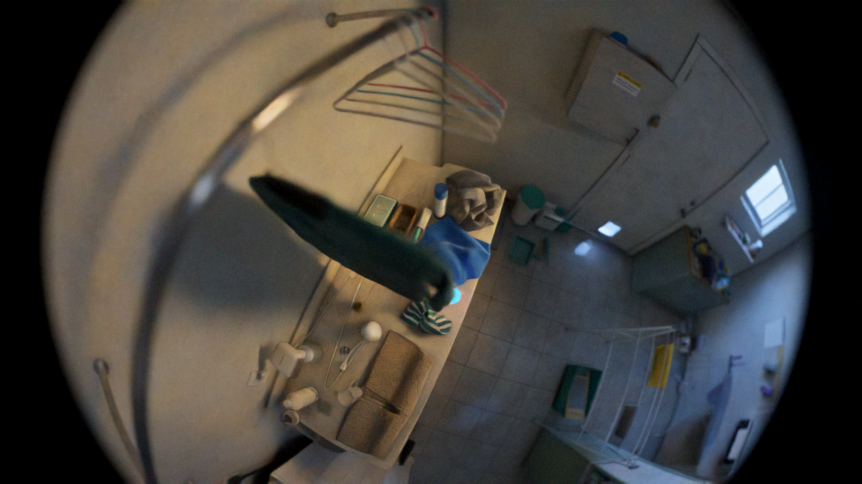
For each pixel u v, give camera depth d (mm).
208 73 188
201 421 282
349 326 868
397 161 1147
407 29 664
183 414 221
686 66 310
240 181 384
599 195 1505
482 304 1759
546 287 1785
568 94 945
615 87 624
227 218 379
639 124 687
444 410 1423
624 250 1876
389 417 683
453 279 310
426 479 1139
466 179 1053
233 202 383
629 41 468
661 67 409
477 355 1596
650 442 879
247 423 507
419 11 273
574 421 1258
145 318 73
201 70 170
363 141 808
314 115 518
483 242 995
